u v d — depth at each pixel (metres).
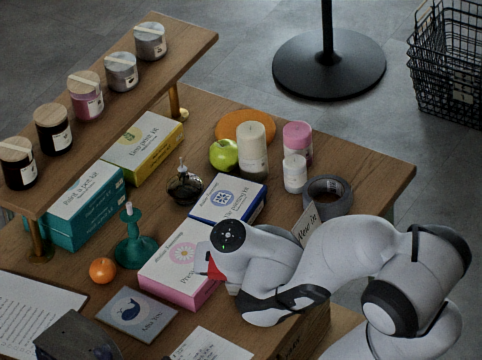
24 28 5.267
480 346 3.969
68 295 3.127
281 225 3.243
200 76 4.971
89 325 2.914
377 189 3.307
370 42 5.011
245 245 2.634
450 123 4.681
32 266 3.208
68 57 5.113
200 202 3.244
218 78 4.955
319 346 3.681
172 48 3.373
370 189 3.309
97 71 3.329
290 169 3.268
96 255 3.218
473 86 4.500
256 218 3.267
